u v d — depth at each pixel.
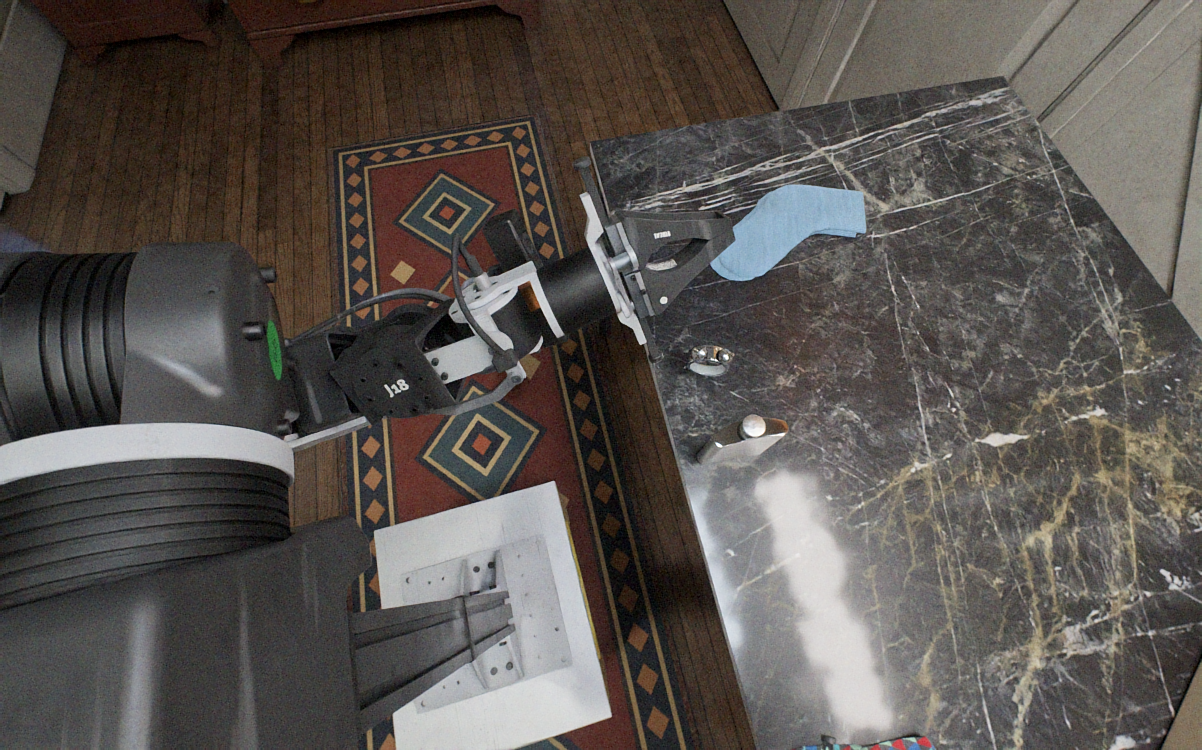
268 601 0.182
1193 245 0.806
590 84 1.968
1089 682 0.587
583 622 0.816
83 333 0.190
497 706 0.771
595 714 0.768
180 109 1.908
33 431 0.187
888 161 0.894
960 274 0.803
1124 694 0.583
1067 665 0.594
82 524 0.163
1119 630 0.608
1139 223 0.873
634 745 1.141
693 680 1.195
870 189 0.869
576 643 0.804
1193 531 0.653
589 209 0.370
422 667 0.403
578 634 0.809
